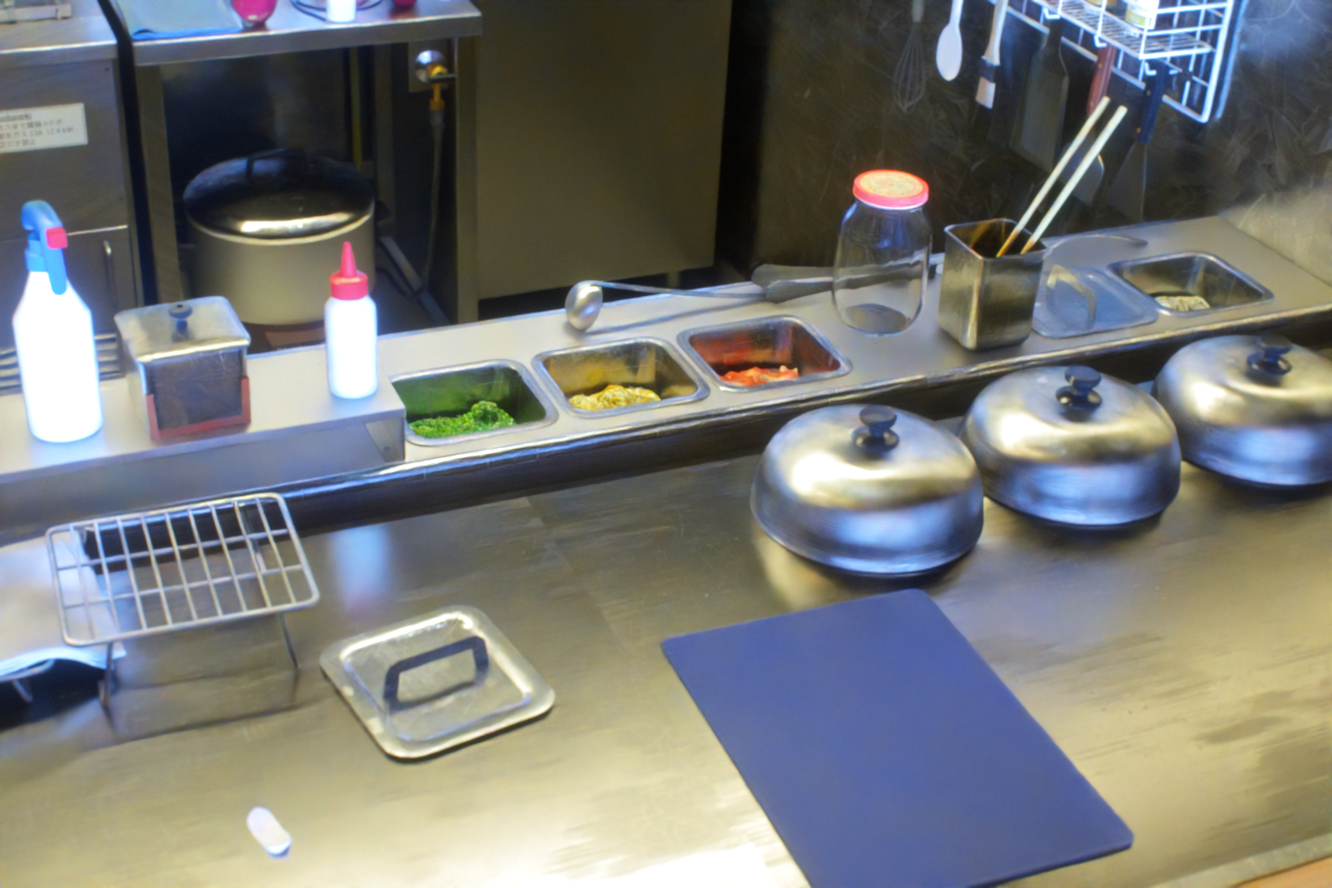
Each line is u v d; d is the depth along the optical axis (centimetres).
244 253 334.1
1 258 312.4
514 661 164.1
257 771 151.1
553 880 142.0
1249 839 149.4
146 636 155.0
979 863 145.1
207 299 186.9
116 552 181.0
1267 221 248.0
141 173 319.7
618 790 151.1
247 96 379.0
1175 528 188.6
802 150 370.8
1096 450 187.3
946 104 317.8
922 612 173.5
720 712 159.6
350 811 147.6
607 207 390.2
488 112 368.6
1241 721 162.3
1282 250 246.2
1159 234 250.6
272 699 159.0
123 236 318.9
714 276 421.6
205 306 185.4
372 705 158.0
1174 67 258.5
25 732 154.0
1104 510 187.7
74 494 184.3
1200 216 256.4
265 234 331.7
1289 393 197.7
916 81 321.9
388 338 215.3
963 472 183.0
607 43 371.2
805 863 144.3
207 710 157.4
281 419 185.7
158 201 317.0
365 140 393.9
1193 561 183.5
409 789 150.1
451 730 156.1
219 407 182.3
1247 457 196.3
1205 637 172.7
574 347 214.8
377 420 188.3
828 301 228.7
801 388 209.4
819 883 142.5
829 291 231.1
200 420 182.1
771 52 376.4
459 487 193.2
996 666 167.5
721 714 159.4
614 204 390.5
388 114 386.3
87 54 300.1
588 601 173.3
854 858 145.0
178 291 326.6
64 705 157.1
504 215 381.6
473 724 156.5
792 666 165.6
